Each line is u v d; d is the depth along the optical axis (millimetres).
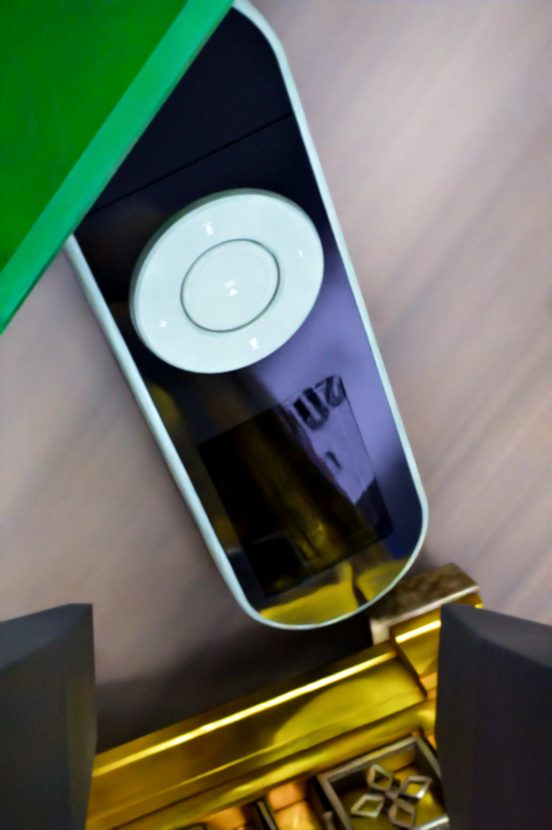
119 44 107
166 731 180
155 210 139
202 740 179
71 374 158
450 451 188
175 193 139
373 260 166
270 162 141
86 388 160
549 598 214
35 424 160
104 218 138
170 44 103
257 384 156
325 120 153
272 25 144
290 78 137
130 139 105
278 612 177
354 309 156
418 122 158
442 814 173
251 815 175
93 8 112
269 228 144
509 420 189
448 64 155
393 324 172
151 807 172
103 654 184
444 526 196
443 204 165
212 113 136
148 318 144
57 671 79
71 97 110
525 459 195
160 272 142
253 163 141
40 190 108
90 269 140
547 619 216
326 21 147
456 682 90
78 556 173
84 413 162
